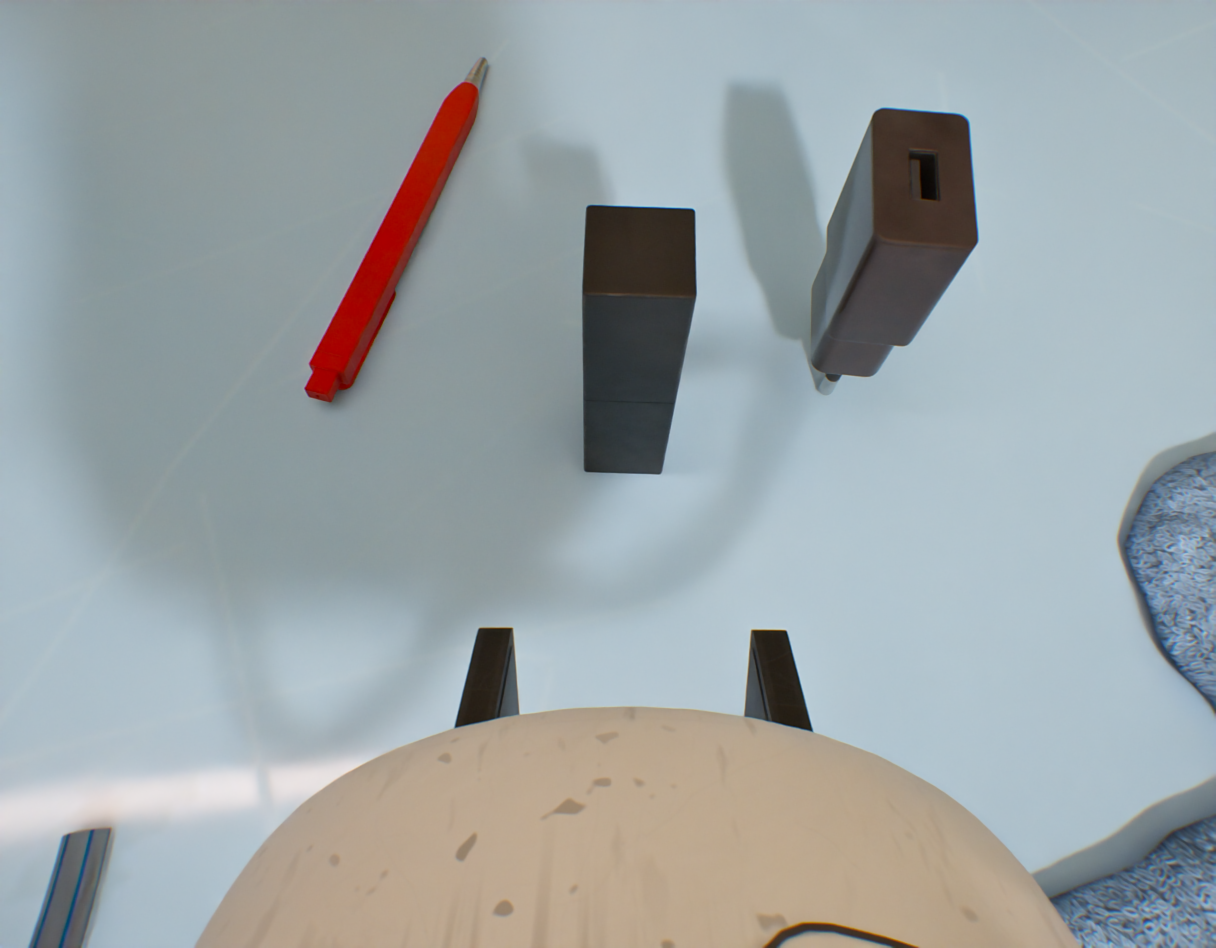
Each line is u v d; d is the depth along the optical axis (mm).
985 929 60
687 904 55
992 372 246
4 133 275
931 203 175
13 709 201
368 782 70
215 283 253
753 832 60
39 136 275
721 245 265
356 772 74
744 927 54
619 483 228
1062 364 248
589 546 220
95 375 239
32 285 251
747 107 290
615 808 61
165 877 187
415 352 245
